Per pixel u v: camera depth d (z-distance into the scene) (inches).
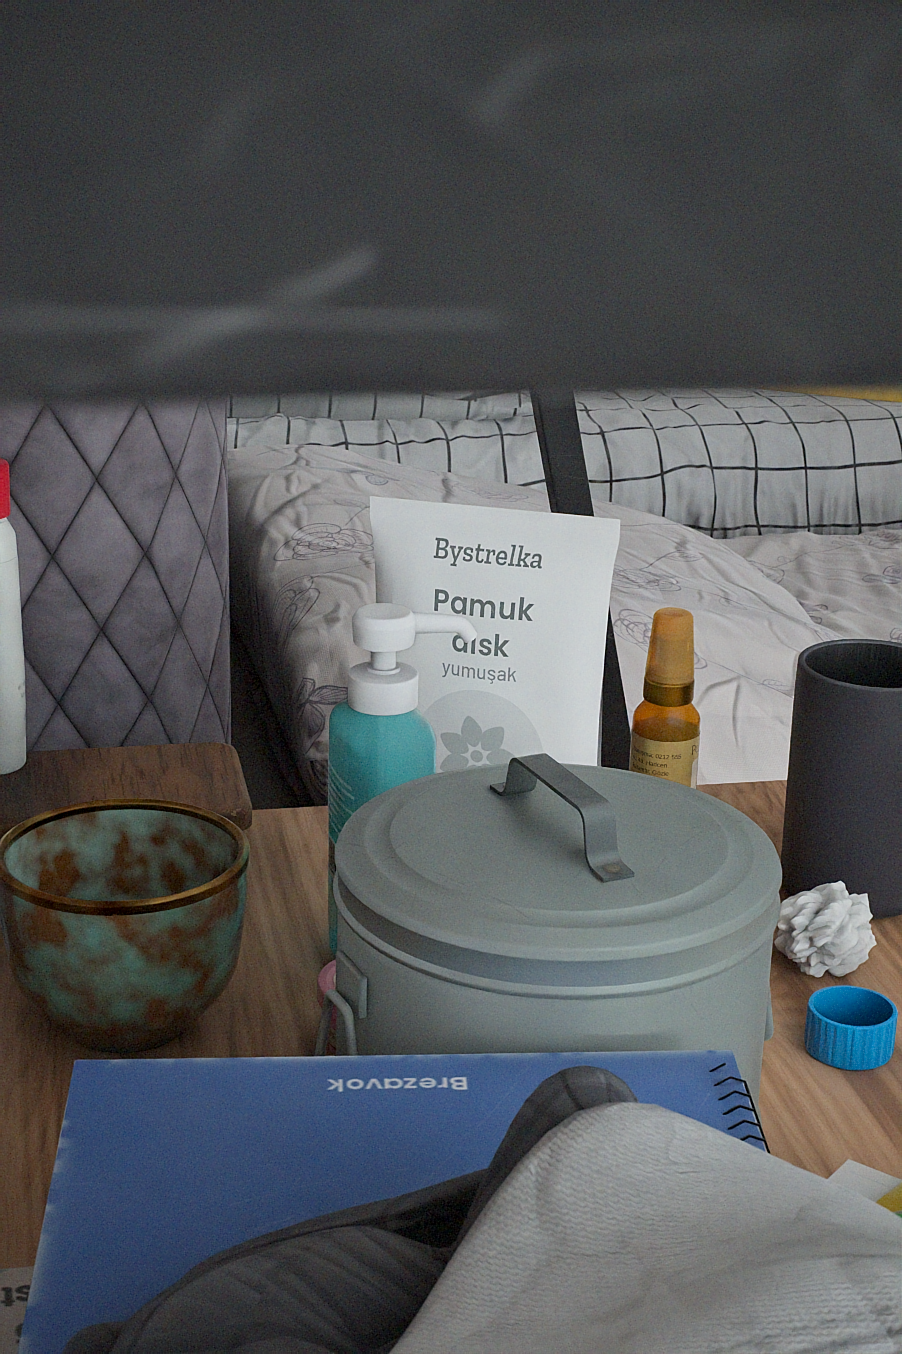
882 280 3.65
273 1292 19.21
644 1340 15.63
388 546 41.69
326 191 3.41
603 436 104.66
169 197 3.36
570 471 44.72
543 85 3.42
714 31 3.45
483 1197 20.27
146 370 3.45
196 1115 25.56
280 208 3.40
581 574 40.85
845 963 39.17
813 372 3.69
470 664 41.46
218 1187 24.23
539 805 30.63
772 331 3.65
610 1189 18.34
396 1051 28.59
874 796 40.71
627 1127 19.21
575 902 27.86
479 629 41.24
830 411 109.04
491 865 28.74
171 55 3.29
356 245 3.45
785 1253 16.45
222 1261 21.33
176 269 3.40
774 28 3.47
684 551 70.03
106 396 3.47
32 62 3.25
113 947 34.38
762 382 3.68
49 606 45.32
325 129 3.38
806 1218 17.44
